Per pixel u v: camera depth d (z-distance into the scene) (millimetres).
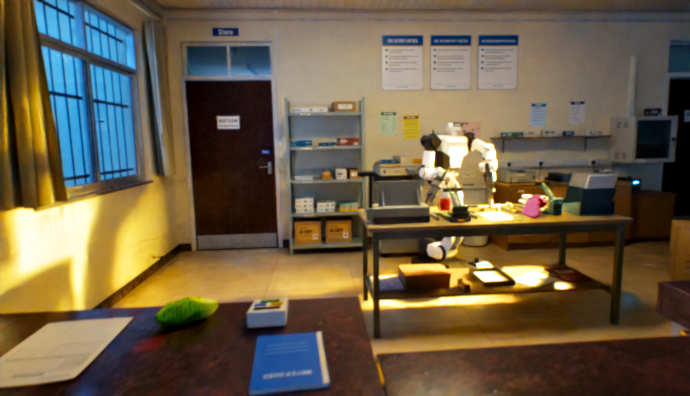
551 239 4818
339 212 4775
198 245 5110
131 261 3776
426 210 2756
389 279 3126
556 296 3431
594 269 4105
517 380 787
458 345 2650
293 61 4923
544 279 3097
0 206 2192
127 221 3721
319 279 3968
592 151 5361
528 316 3058
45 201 2358
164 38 4292
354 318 1068
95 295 3161
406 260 4536
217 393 759
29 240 2463
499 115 5204
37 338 987
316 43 4918
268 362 846
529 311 3146
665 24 5226
